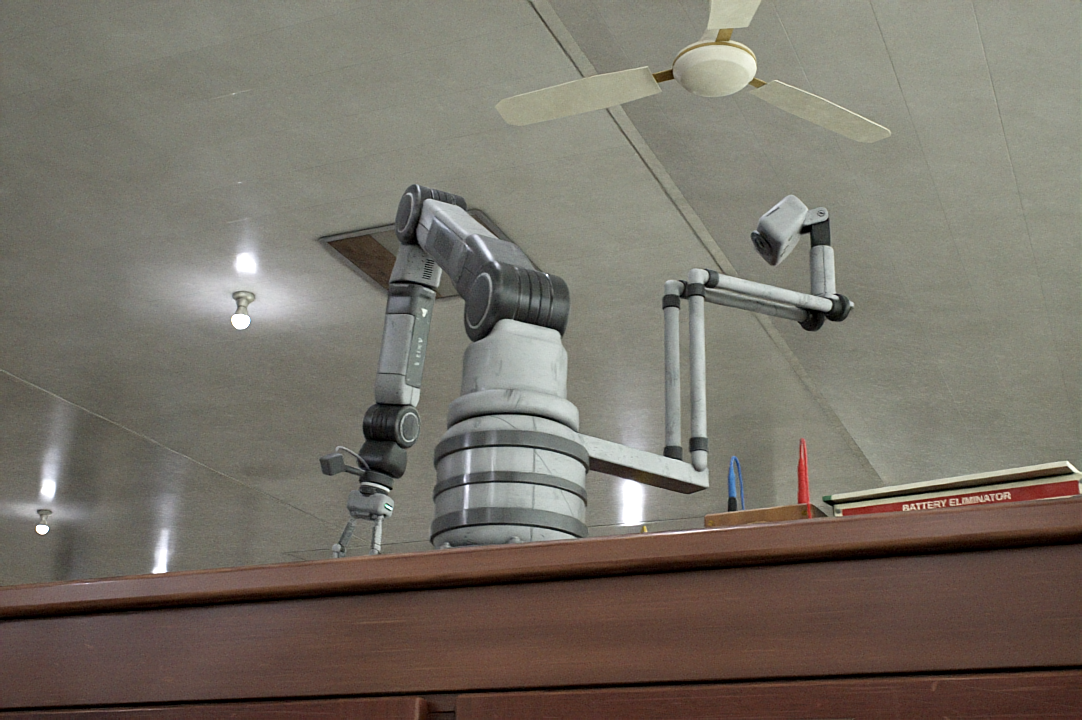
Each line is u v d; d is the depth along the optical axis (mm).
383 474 1836
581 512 1470
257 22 4104
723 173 4776
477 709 1144
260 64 4308
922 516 1048
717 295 1780
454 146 4740
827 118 3735
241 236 5418
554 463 1448
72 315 6191
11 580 11361
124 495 8905
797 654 1069
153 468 8337
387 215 5224
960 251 4976
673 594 1125
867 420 7121
